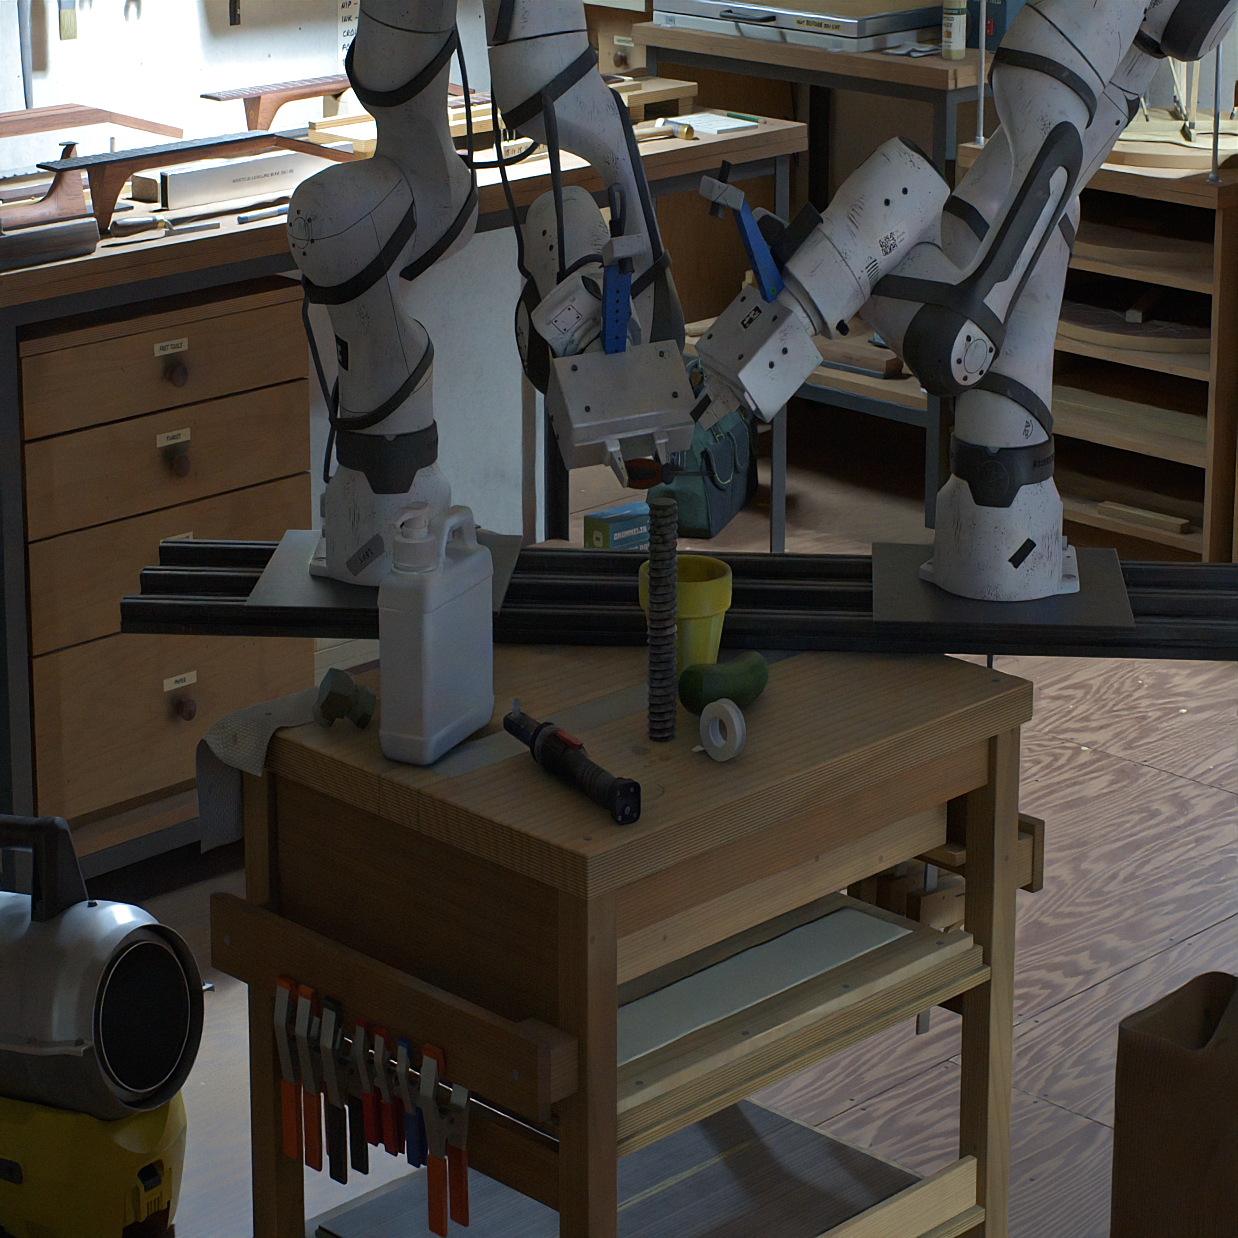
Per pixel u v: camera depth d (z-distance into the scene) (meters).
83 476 5.271
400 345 3.763
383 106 3.687
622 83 6.333
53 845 4.369
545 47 3.509
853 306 3.373
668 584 3.410
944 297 3.353
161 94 6.085
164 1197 4.399
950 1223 3.695
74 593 5.292
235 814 3.551
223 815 3.542
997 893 3.655
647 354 3.432
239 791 3.551
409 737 3.370
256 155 5.655
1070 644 3.703
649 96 6.336
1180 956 5.332
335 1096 3.397
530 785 3.327
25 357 5.157
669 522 3.397
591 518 6.438
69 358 5.218
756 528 7.612
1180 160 7.069
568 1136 3.244
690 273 8.402
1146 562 3.922
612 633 3.740
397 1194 3.726
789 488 7.930
